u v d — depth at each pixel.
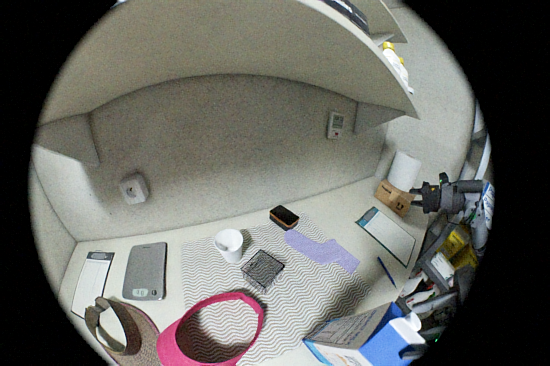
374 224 0.463
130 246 0.343
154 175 0.336
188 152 0.351
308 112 0.423
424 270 0.263
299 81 0.346
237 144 0.398
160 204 0.388
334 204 0.604
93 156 0.187
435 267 0.214
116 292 0.177
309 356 0.128
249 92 0.326
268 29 0.086
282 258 0.381
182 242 0.410
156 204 0.381
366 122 0.467
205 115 0.318
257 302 0.264
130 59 0.069
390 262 0.297
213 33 0.085
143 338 0.099
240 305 0.255
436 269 0.202
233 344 0.163
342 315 0.204
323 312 0.224
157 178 0.344
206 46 0.114
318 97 0.403
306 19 0.059
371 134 0.631
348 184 0.770
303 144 0.487
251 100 0.341
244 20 0.067
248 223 0.511
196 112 0.304
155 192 0.361
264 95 0.345
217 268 0.345
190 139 0.335
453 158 0.229
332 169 0.611
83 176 0.194
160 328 0.152
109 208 0.295
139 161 0.294
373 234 0.418
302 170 0.552
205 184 0.423
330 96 0.414
